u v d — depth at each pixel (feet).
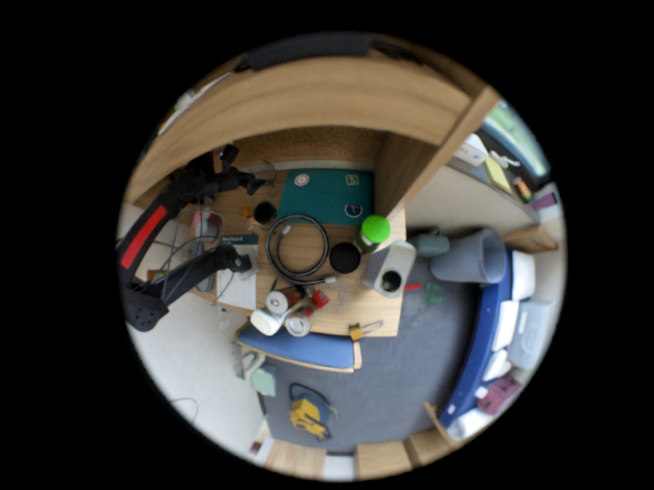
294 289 1.104
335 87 0.174
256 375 2.910
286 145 1.073
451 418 1.559
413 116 0.221
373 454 2.010
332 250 1.202
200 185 0.566
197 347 1.435
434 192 1.644
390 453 1.917
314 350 1.186
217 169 1.236
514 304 1.796
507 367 1.557
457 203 1.721
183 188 0.436
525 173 0.807
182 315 1.282
